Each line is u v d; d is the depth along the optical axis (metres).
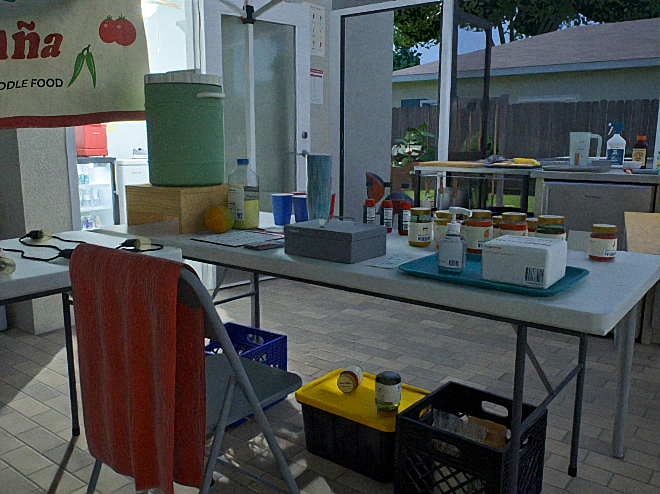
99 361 1.366
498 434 1.770
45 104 2.094
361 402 1.963
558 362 2.893
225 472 1.934
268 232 2.133
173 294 1.164
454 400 1.967
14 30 1.881
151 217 2.381
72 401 2.143
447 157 4.551
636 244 2.048
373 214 2.178
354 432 1.893
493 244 1.389
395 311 3.734
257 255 1.740
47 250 1.802
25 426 2.236
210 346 2.521
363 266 1.593
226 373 1.590
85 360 1.388
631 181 3.050
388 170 5.969
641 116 10.917
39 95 2.070
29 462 1.989
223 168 2.296
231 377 1.301
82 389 1.423
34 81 2.038
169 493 1.259
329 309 3.773
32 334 3.276
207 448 2.083
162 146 2.159
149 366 1.257
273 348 2.367
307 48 4.467
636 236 2.215
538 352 3.028
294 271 1.653
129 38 2.316
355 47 5.300
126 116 2.333
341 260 1.634
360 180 5.596
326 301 3.957
